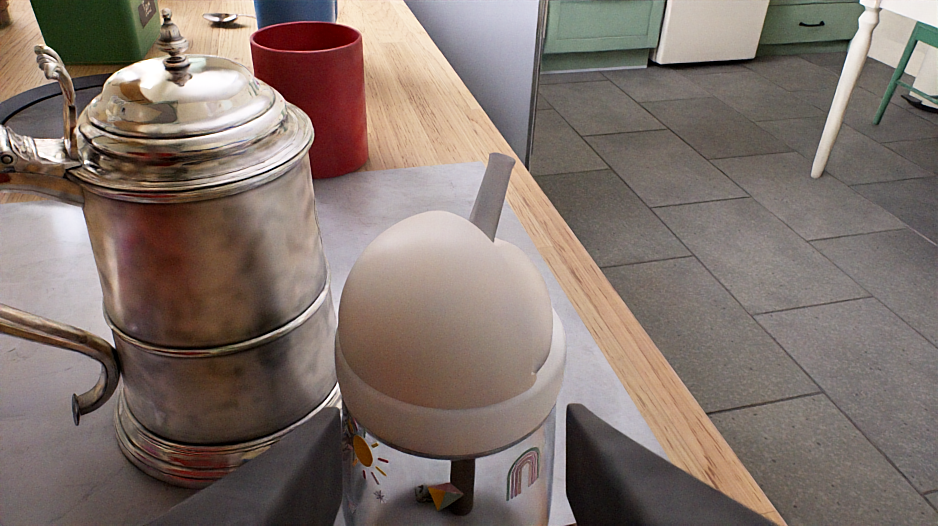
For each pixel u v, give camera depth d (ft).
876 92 11.151
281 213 0.864
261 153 0.830
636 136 9.440
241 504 0.327
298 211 0.896
